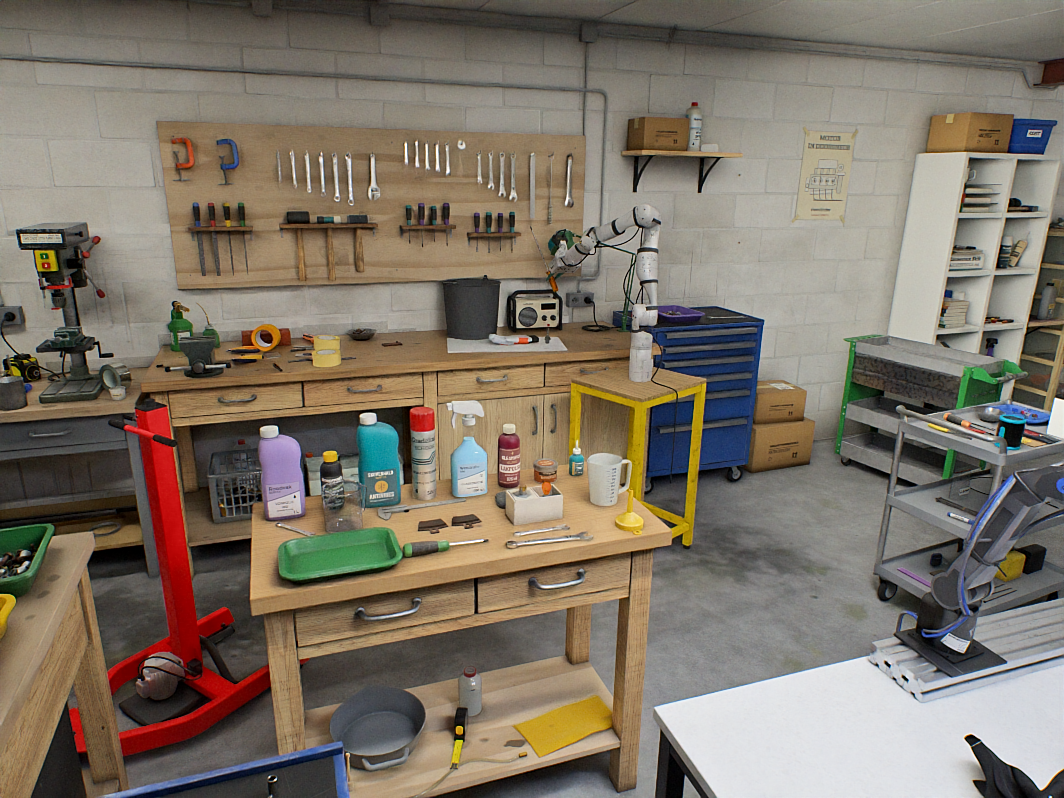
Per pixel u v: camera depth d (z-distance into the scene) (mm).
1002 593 2806
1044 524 2678
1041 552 2941
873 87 4261
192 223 3239
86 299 3222
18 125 2964
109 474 3459
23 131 2975
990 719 1186
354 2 3241
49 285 2798
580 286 3996
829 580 3166
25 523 3154
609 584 1831
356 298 3612
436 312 3767
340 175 3387
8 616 1404
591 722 2068
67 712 1702
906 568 2978
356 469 3413
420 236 3589
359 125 3392
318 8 3185
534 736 2014
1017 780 1031
